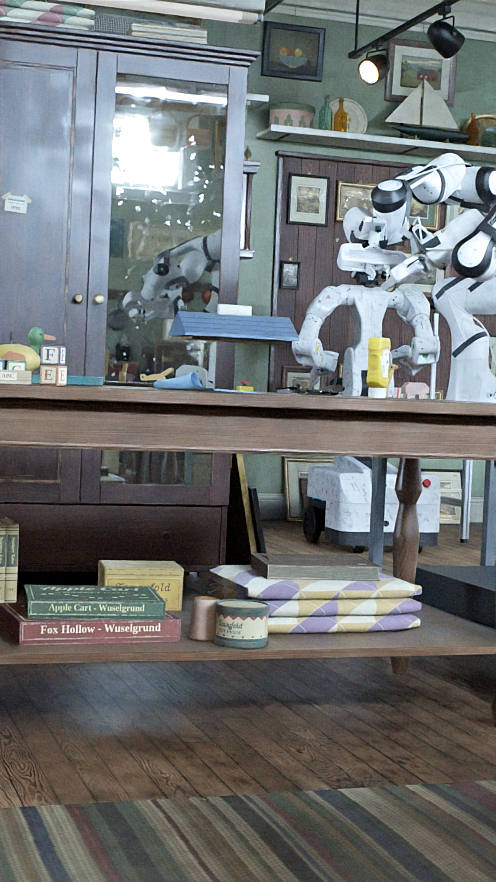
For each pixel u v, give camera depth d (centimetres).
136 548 493.7
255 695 346.5
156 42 481.5
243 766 281.7
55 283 477.6
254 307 787.8
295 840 235.7
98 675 361.6
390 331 812.1
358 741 305.7
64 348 290.1
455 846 236.0
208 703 335.7
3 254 471.6
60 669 366.9
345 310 802.7
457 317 412.0
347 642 315.7
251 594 319.0
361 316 681.6
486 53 823.1
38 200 474.2
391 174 806.7
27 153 472.2
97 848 227.2
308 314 673.7
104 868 218.0
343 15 791.7
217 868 220.4
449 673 383.8
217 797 258.3
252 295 787.0
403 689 360.8
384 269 368.7
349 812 252.6
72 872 215.6
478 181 401.8
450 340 824.3
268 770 279.6
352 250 371.1
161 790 262.7
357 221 380.7
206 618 311.3
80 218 478.7
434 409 304.8
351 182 796.4
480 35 819.4
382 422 307.2
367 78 705.9
